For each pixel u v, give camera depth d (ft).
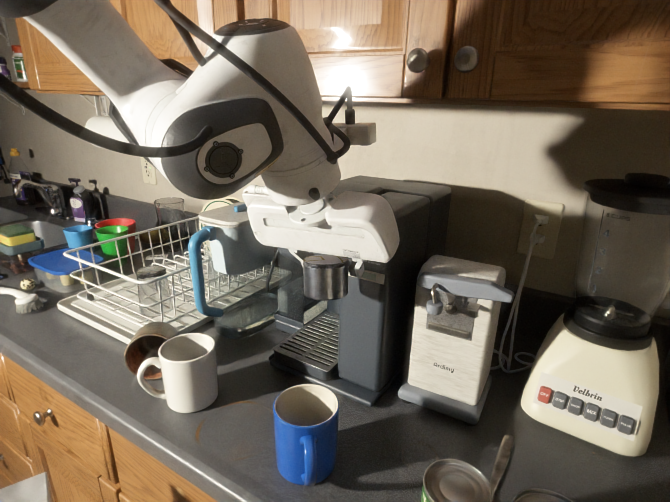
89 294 3.175
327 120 1.586
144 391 2.301
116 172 5.112
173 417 2.121
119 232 3.798
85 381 2.366
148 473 2.200
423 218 2.262
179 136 1.159
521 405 2.200
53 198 5.420
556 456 1.942
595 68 1.530
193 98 1.182
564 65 1.576
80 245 3.902
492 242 2.955
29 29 3.381
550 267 2.800
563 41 1.581
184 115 1.161
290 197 1.517
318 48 2.118
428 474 1.444
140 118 1.317
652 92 1.465
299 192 1.498
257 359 2.605
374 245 1.641
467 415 2.087
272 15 2.176
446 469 1.464
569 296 2.788
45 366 2.494
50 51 3.320
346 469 1.847
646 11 1.422
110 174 5.191
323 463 1.742
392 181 2.702
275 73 1.234
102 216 5.425
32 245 3.709
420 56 1.755
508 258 2.928
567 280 2.767
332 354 2.440
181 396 2.100
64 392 2.385
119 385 2.344
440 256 2.222
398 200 2.196
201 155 1.183
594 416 1.951
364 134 1.773
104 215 5.393
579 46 1.538
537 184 2.700
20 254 3.833
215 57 1.204
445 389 2.185
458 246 3.095
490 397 2.319
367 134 1.767
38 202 6.109
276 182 1.488
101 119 3.739
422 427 2.095
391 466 1.868
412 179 3.137
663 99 1.455
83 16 1.195
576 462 1.912
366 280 2.060
